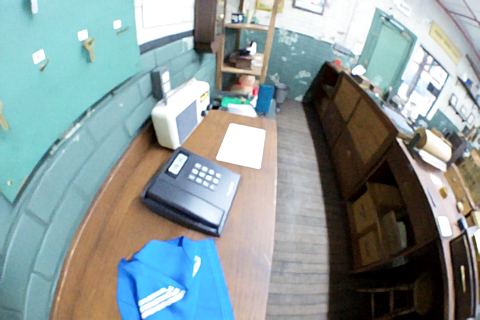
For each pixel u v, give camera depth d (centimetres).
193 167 44.1
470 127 153.2
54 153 19.6
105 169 36.7
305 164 183.7
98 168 33.9
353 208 136.7
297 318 83.8
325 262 113.3
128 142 45.4
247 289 30.5
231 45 154.3
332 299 91.9
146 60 41.8
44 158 17.3
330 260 114.3
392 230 79.7
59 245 20.1
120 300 23.6
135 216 38.2
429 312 32.8
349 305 86.4
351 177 139.0
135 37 30.6
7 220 7.9
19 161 10.7
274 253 117.9
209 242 36.5
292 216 140.3
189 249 32.9
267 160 56.2
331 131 196.0
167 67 48.6
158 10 35.0
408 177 70.0
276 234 128.5
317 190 161.3
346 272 106.4
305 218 139.8
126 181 44.1
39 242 14.8
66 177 23.4
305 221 137.8
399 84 202.7
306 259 115.3
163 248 33.0
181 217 35.7
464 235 24.3
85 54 18.9
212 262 33.7
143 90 45.8
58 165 21.0
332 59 218.4
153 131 55.0
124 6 21.5
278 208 144.6
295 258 115.7
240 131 64.7
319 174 176.0
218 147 57.9
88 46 17.6
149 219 38.4
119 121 39.1
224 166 52.6
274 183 50.3
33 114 12.2
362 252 105.5
